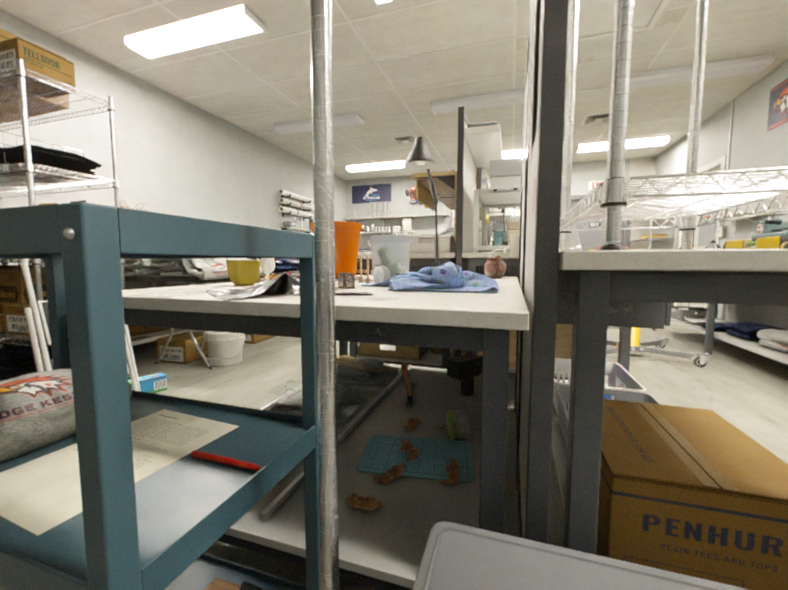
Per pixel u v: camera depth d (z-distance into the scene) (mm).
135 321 920
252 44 3067
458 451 1216
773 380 2565
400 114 4525
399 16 2721
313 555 689
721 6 2614
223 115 4556
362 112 4464
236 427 680
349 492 1005
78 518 439
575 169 6705
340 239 1727
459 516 910
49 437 612
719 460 694
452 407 1593
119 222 323
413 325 688
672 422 859
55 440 623
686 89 3870
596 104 4238
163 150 3908
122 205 3514
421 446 1249
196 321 856
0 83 1927
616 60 561
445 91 3915
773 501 585
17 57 1780
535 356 604
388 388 1778
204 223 412
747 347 2731
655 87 3826
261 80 3678
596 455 596
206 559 813
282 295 891
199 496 480
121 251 326
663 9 2625
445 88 3848
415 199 2383
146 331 3392
